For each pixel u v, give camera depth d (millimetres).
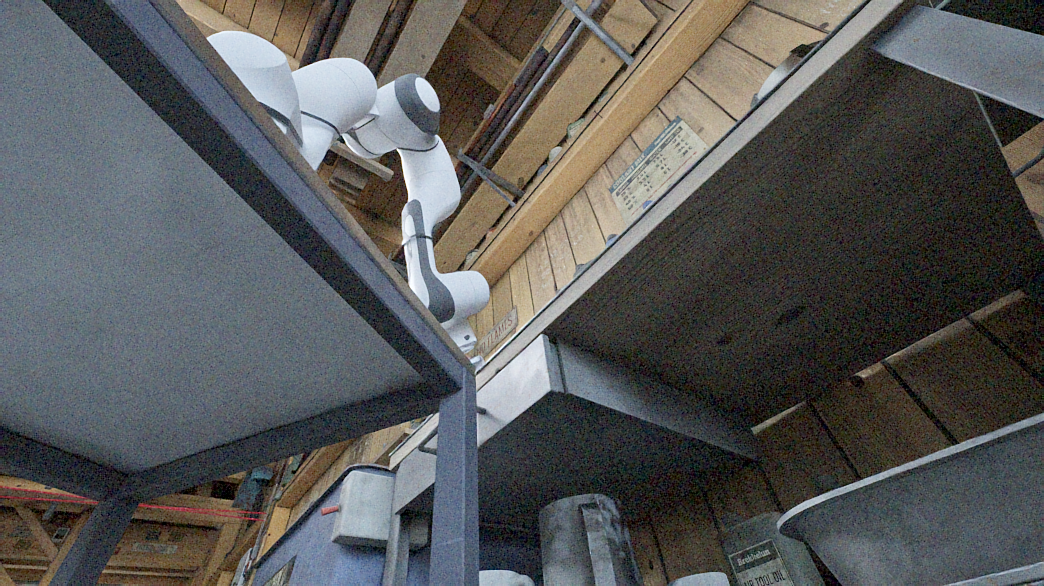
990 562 260
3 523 5317
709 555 856
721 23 1477
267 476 5014
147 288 309
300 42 2776
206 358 366
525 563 943
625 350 630
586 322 577
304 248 268
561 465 680
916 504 289
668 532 943
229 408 419
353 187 2915
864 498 309
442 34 2316
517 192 2368
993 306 664
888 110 408
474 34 2637
